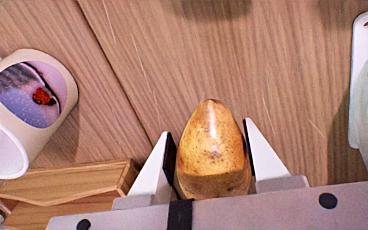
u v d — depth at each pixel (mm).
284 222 103
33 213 386
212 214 113
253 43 237
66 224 128
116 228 119
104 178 342
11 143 284
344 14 211
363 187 105
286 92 260
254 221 106
